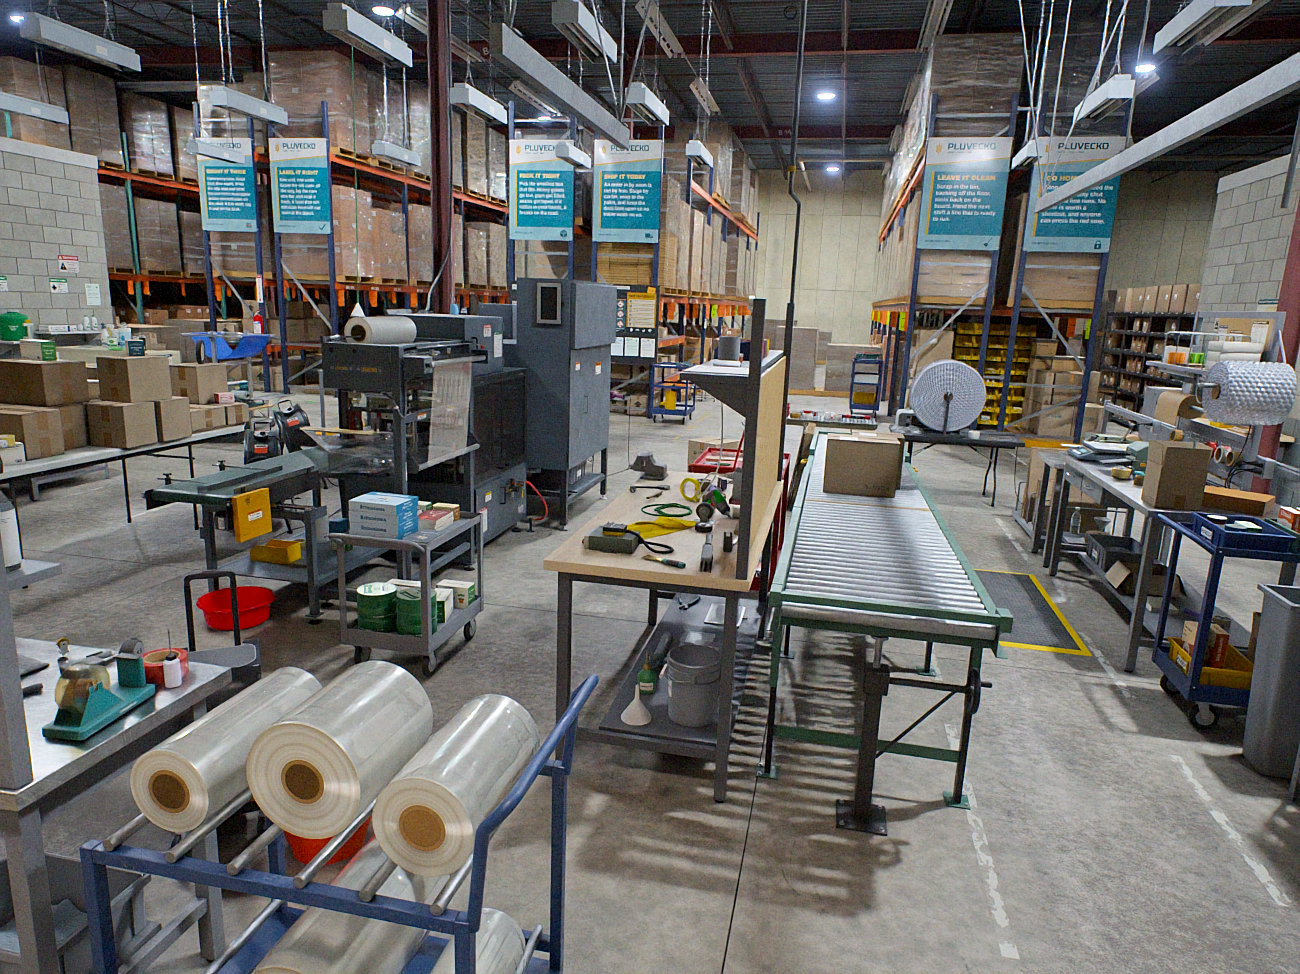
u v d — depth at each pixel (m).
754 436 2.799
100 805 3.009
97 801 3.031
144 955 2.080
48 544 5.918
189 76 19.020
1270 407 4.344
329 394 14.882
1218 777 3.488
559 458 6.629
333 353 4.603
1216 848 3.017
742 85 17.697
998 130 11.639
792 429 12.905
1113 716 3.982
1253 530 3.860
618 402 14.022
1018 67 11.434
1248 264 8.672
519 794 1.455
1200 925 2.630
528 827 2.972
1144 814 3.204
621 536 3.186
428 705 1.913
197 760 1.682
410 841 1.592
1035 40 11.916
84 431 5.572
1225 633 3.976
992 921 2.606
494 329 5.891
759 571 5.114
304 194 13.854
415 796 1.568
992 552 6.644
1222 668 4.001
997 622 2.657
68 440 5.462
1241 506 4.255
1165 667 4.111
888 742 3.246
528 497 7.854
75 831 2.863
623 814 3.068
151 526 6.447
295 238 14.301
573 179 12.957
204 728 1.761
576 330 6.434
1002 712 3.975
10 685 1.617
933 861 2.877
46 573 1.715
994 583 5.848
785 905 2.637
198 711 2.174
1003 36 11.396
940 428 8.156
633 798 3.169
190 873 1.608
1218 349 4.736
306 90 13.717
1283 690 3.414
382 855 2.012
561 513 6.739
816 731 3.301
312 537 4.591
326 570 4.861
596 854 2.842
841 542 3.737
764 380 3.214
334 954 1.728
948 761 3.210
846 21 12.311
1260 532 3.856
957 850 2.941
